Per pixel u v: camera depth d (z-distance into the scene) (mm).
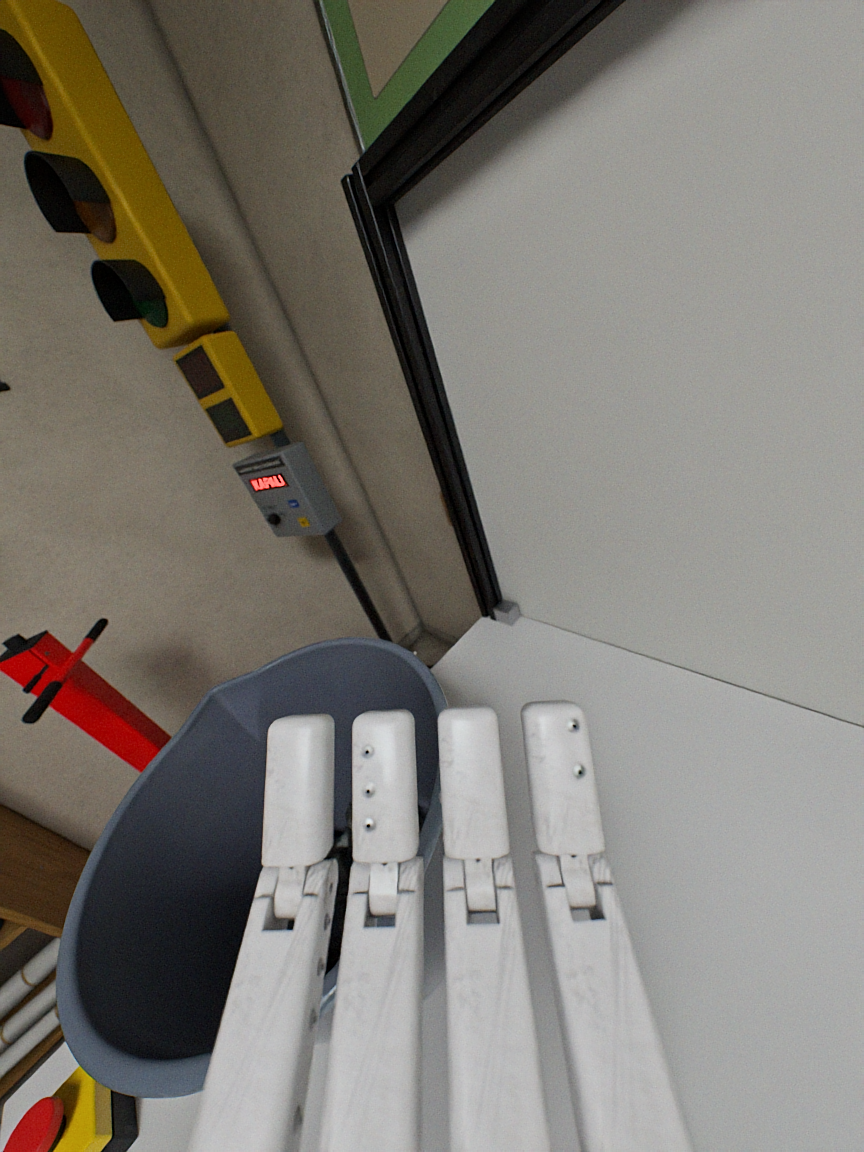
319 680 442
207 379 810
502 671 661
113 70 863
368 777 79
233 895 369
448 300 476
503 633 740
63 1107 324
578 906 73
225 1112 56
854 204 242
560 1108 287
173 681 1208
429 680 327
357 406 1218
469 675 677
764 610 429
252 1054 60
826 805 383
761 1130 256
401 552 1612
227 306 1101
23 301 845
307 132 778
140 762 839
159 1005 241
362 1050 59
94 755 1108
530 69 297
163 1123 344
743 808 402
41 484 923
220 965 313
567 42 276
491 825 76
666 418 385
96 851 288
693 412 367
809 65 225
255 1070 59
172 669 1199
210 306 746
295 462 894
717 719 484
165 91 926
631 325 360
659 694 536
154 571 1114
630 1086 55
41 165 609
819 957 307
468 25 502
